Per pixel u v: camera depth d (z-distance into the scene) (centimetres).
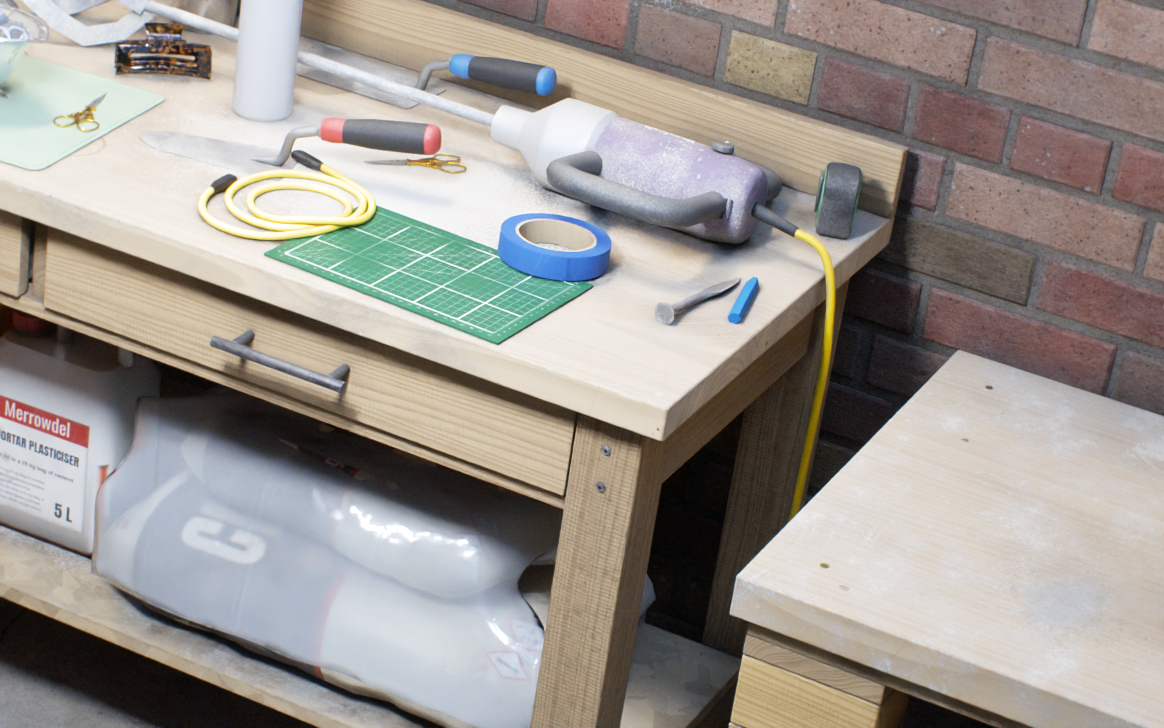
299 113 308.3
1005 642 253.1
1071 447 289.8
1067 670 250.2
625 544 267.9
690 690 316.5
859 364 316.9
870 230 300.5
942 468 281.8
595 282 279.2
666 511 335.2
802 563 260.9
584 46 318.3
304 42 328.1
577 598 272.6
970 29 296.4
